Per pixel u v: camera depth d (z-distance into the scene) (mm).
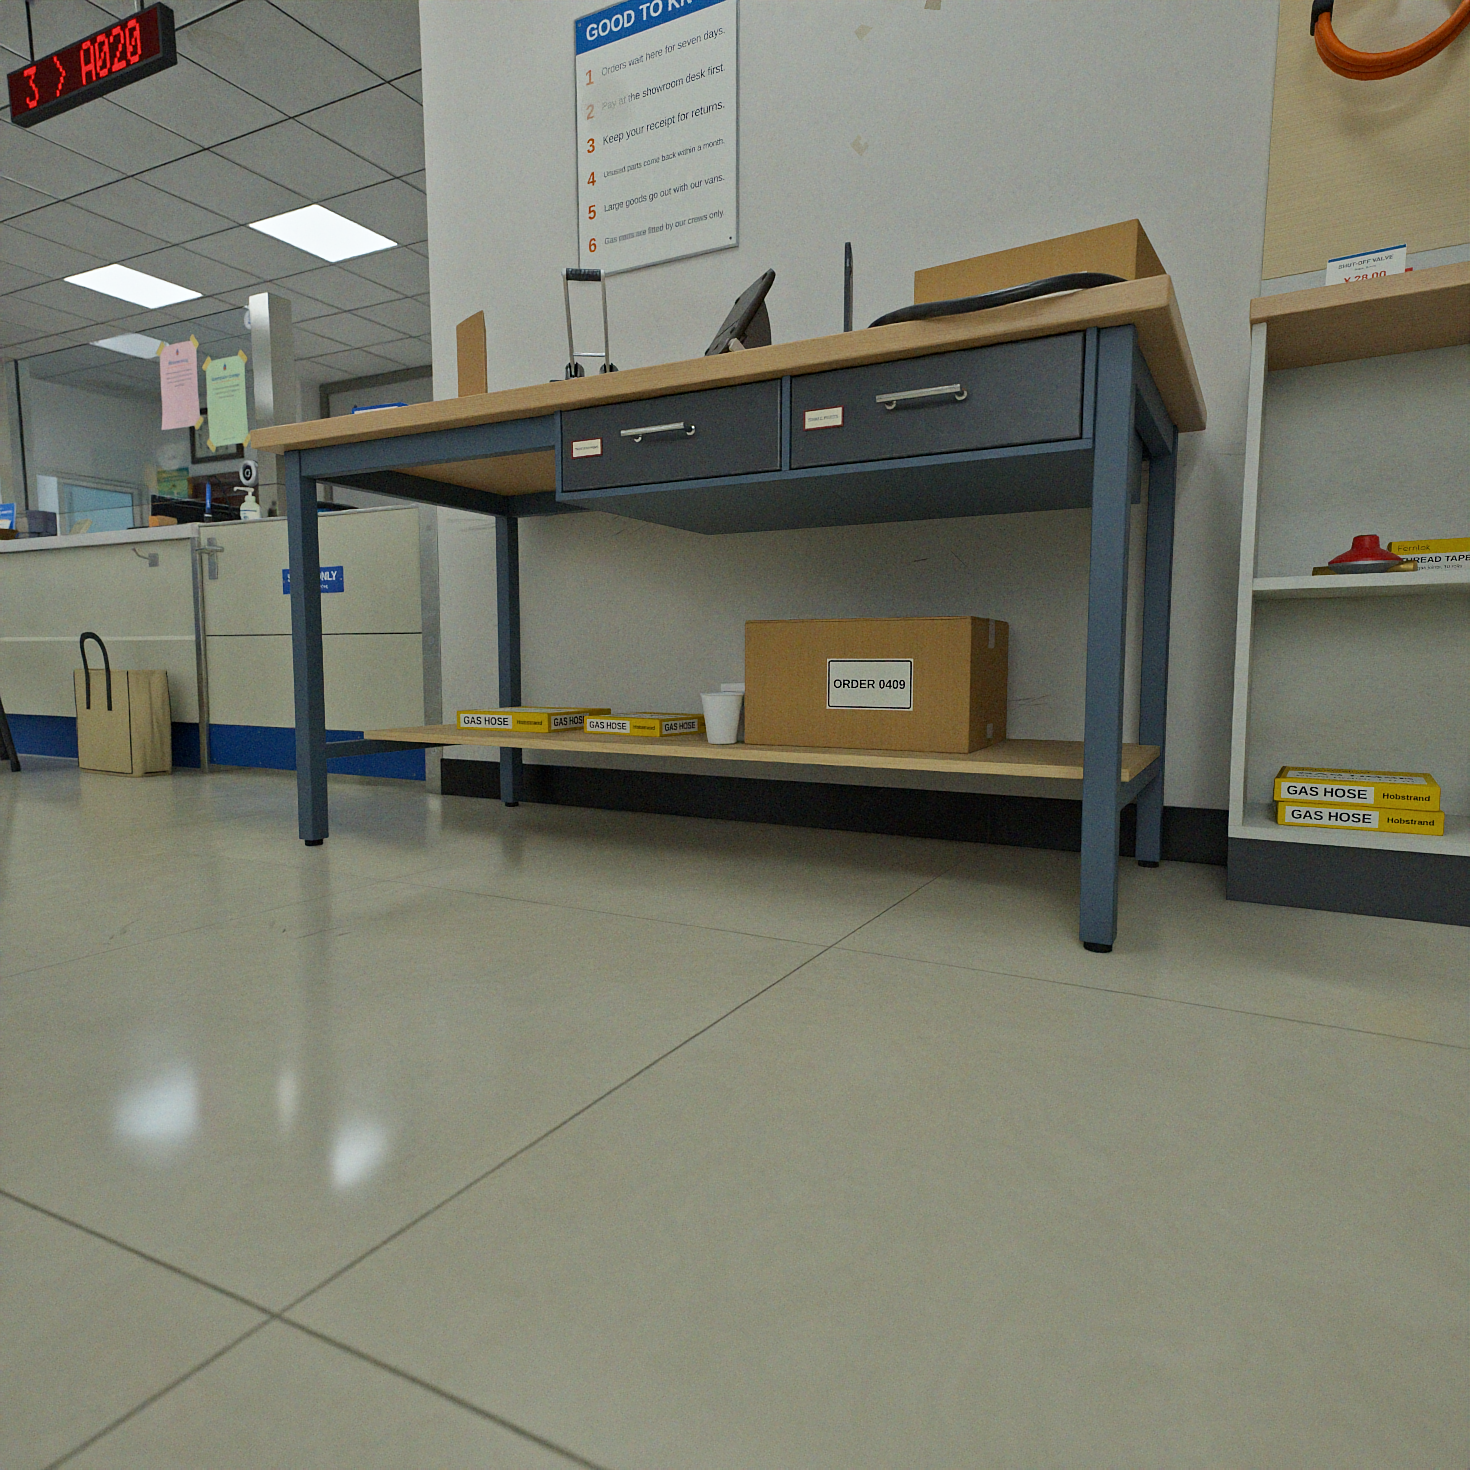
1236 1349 540
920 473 1351
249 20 3859
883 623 1621
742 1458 464
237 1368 525
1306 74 1636
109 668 3091
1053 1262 611
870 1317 560
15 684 3698
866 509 1672
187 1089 857
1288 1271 607
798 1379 513
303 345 7719
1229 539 1744
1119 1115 805
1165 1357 532
